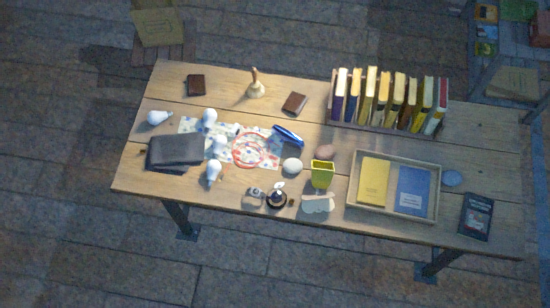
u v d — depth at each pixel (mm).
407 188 1808
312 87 2039
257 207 1801
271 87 2041
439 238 1738
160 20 2353
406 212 1765
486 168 1860
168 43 2513
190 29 2573
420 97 1809
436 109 1752
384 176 1809
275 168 1871
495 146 1902
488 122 1951
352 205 1760
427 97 1745
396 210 1769
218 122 1967
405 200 1786
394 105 1769
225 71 2082
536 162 2696
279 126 1873
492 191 1817
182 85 2052
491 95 2671
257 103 2006
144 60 2486
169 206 2101
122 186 1846
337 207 1796
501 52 2305
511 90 2679
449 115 1968
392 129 1929
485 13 2950
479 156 1883
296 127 1952
